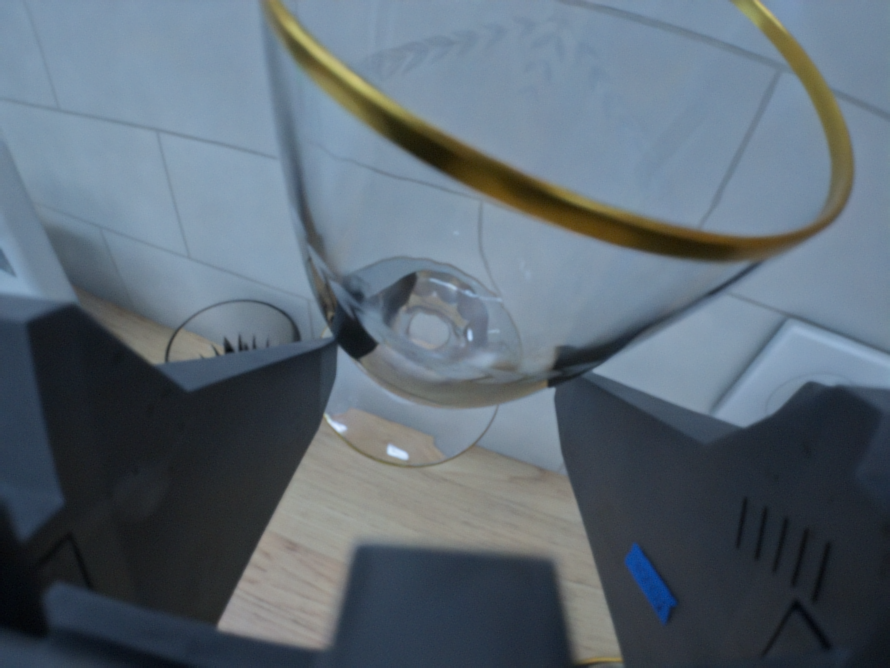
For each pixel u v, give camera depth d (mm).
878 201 161
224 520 66
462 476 349
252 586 273
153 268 352
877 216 165
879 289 184
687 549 57
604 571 77
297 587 278
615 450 79
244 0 190
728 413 249
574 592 297
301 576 283
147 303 391
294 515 311
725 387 252
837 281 190
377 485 335
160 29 210
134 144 269
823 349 202
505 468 358
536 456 353
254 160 250
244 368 70
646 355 256
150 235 325
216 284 337
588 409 90
